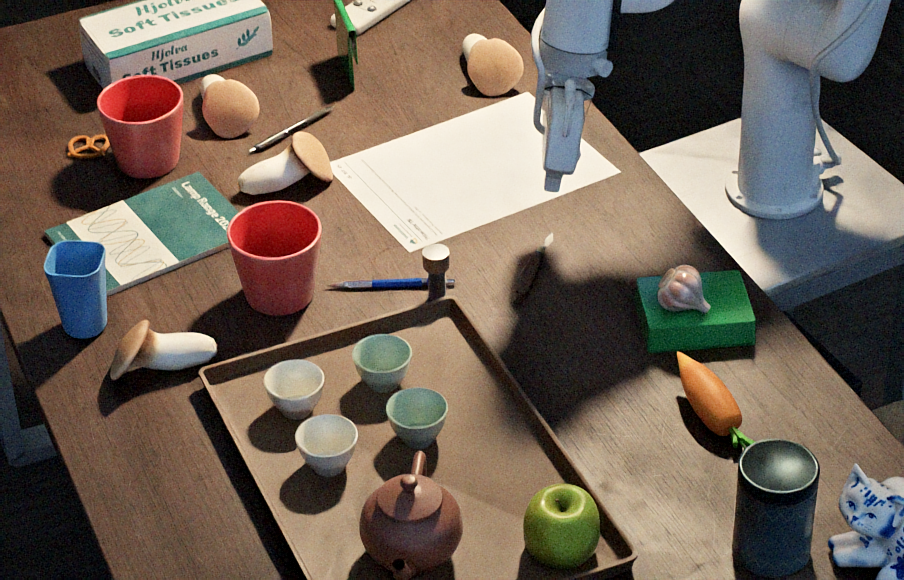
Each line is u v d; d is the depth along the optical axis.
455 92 2.746
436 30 2.873
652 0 2.294
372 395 2.267
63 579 3.078
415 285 2.416
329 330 2.332
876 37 2.521
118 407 2.279
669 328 2.287
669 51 4.152
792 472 1.980
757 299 2.369
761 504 1.974
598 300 2.383
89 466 2.205
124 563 2.088
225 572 2.071
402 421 2.212
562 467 2.157
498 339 2.337
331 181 2.599
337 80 2.784
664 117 3.966
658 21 4.245
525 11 4.304
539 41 2.315
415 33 2.869
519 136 2.655
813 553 2.047
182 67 2.785
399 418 2.210
